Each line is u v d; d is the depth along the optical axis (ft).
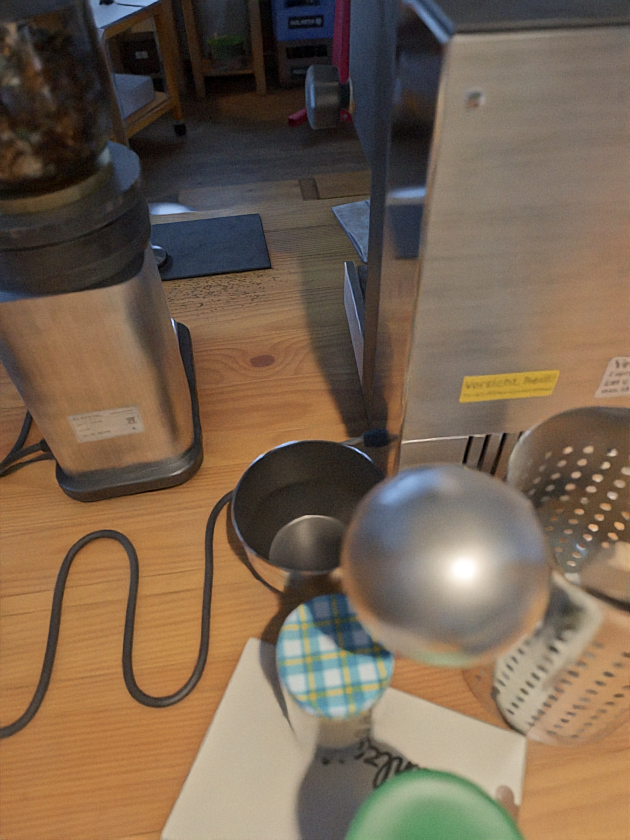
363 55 1.308
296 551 1.493
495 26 0.730
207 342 2.081
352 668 0.948
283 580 1.249
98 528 1.559
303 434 1.771
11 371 1.290
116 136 7.435
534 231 0.933
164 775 1.160
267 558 1.467
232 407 1.856
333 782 1.125
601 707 0.986
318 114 1.480
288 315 2.178
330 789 1.117
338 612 1.014
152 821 1.108
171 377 1.432
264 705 1.224
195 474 1.676
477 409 1.235
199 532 1.543
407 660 1.302
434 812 0.730
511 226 0.923
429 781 0.751
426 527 0.634
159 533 1.544
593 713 1.011
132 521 1.571
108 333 1.252
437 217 0.900
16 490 1.652
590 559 0.625
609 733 1.142
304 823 1.081
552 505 1.223
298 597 1.316
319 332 2.105
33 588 1.444
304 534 1.527
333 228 2.607
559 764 1.157
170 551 1.506
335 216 2.681
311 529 1.537
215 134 10.872
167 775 1.160
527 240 0.944
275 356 2.020
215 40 11.731
